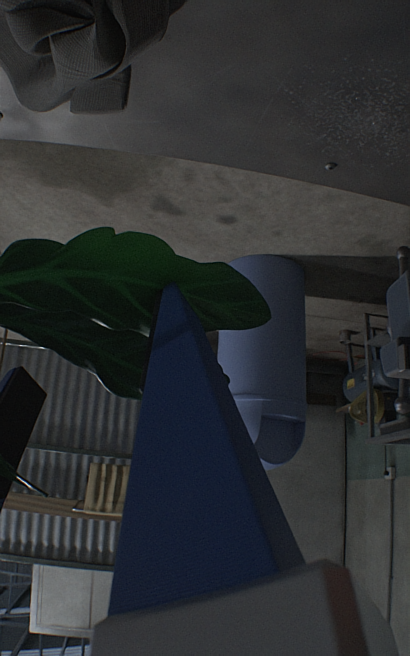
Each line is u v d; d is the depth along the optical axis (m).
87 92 0.295
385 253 2.264
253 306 0.102
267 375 2.147
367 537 3.431
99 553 2.803
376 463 3.508
